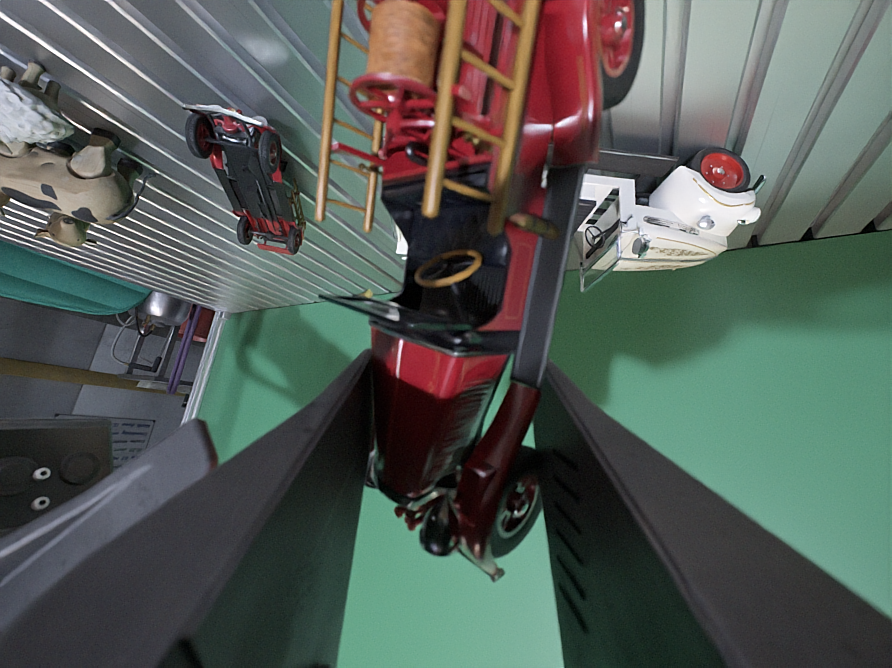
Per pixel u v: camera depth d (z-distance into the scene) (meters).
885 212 0.276
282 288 0.603
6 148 0.237
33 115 0.218
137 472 0.075
